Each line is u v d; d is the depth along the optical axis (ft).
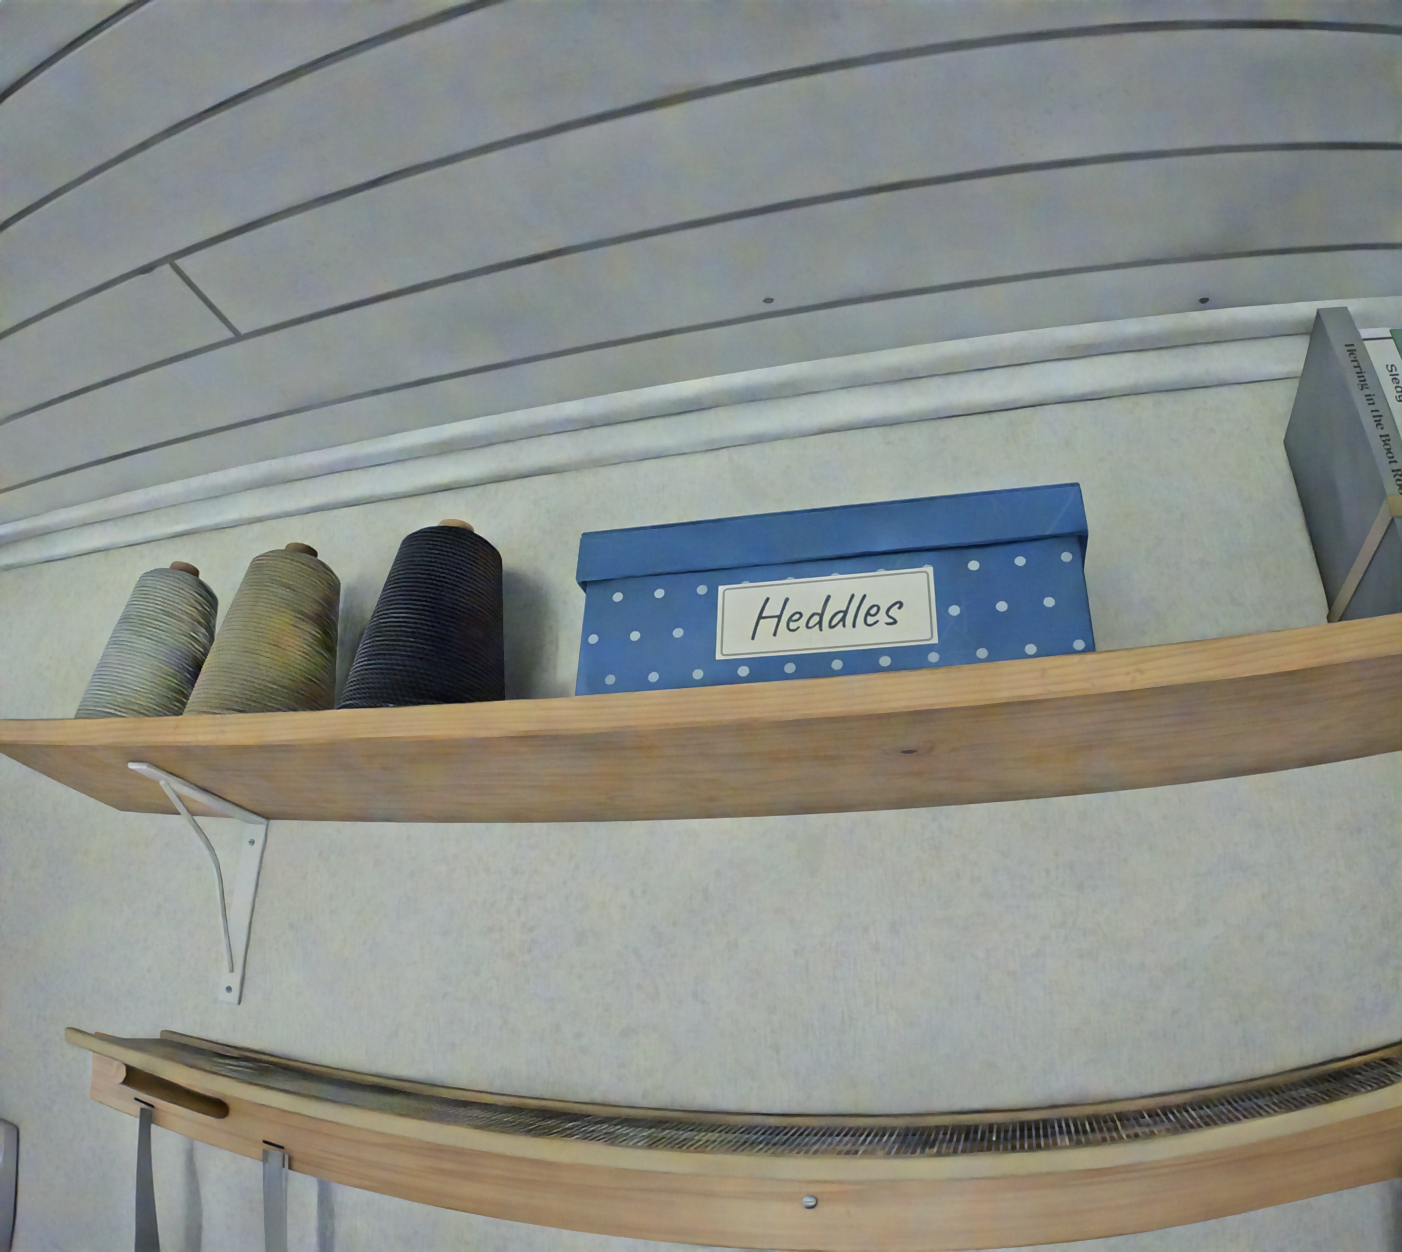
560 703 1.615
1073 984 1.638
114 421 2.698
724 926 1.903
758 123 1.780
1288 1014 1.458
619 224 2.027
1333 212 1.769
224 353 2.425
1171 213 1.863
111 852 2.481
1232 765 1.644
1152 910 1.653
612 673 1.674
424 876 2.157
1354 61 1.416
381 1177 1.666
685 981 1.870
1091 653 1.378
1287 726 1.466
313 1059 2.006
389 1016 2.010
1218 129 1.651
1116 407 2.187
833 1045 1.722
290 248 2.097
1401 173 1.620
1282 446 1.999
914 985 1.733
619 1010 1.878
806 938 1.841
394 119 1.787
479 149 1.857
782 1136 1.661
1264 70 1.501
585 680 1.682
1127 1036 1.555
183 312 2.281
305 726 1.758
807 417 2.381
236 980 2.150
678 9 1.566
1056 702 1.386
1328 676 1.283
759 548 1.696
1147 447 2.112
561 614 2.389
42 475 2.976
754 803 1.900
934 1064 1.647
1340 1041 1.387
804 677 1.574
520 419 2.572
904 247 2.036
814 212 1.969
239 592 2.232
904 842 1.875
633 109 1.765
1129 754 1.587
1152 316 2.123
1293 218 1.810
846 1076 1.685
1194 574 1.937
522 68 1.685
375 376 2.502
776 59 1.649
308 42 1.614
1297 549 1.880
